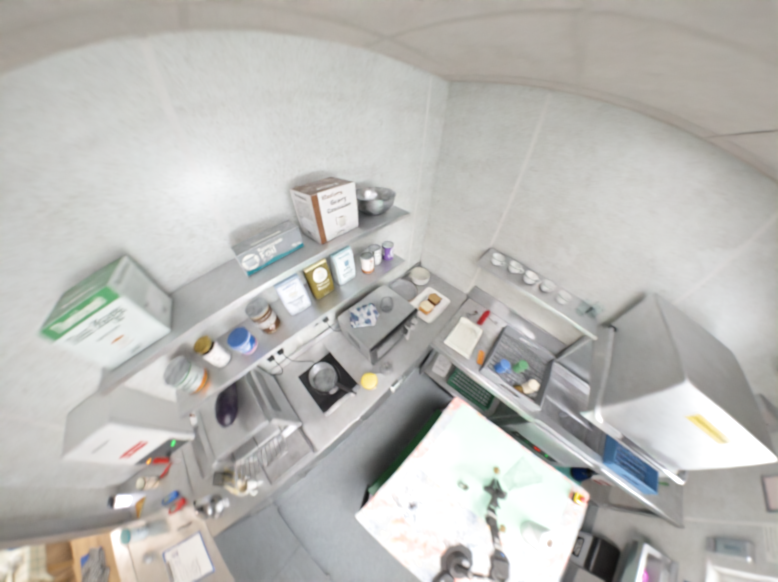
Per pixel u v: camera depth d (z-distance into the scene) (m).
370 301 1.309
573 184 0.719
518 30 0.240
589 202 0.702
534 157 0.790
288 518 1.008
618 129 0.441
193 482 0.598
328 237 0.689
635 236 0.591
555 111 0.587
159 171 0.309
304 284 0.983
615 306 0.803
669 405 0.306
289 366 1.203
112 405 0.319
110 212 0.252
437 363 1.944
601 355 0.748
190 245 0.477
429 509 0.757
